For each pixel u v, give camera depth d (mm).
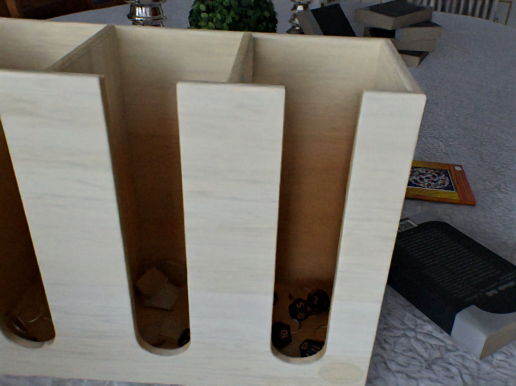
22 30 372
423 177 702
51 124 285
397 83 302
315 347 391
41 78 271
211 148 287
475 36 1541
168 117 401
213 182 299
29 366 395
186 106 275
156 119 403
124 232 329
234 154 289
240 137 283
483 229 608
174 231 460
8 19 370
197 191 303
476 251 520
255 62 374
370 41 363
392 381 408
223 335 367
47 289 351
